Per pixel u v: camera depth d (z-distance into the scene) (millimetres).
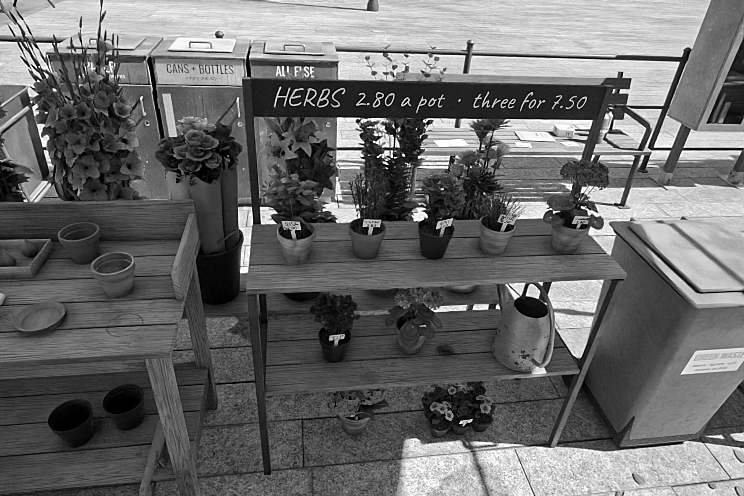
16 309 1351
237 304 1996
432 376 1717
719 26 3554
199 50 2960
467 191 1973
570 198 1584
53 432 1666
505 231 1568
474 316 1991
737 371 1794
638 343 1825
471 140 3569
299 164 1713
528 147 3533
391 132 1743
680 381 1781
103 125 1605
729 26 3474
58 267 1511
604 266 1585
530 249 1642
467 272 1513
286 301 2029
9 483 1515
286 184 1394
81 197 1615
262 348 1806
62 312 1332
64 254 1568
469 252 1605
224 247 1860
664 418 1919
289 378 1672
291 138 1622
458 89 1526
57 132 1494
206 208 1715
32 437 1646
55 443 1633
